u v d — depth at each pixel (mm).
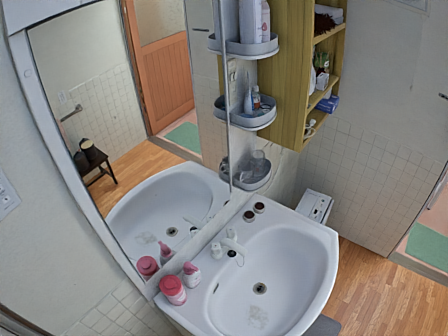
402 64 1010
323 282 985
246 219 1235
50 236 532
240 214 1295
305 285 1102
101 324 781
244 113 941
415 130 1138
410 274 1552
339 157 1592
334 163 1646
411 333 1178
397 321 1295
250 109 918
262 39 778
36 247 503
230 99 867
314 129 1068
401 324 1265
